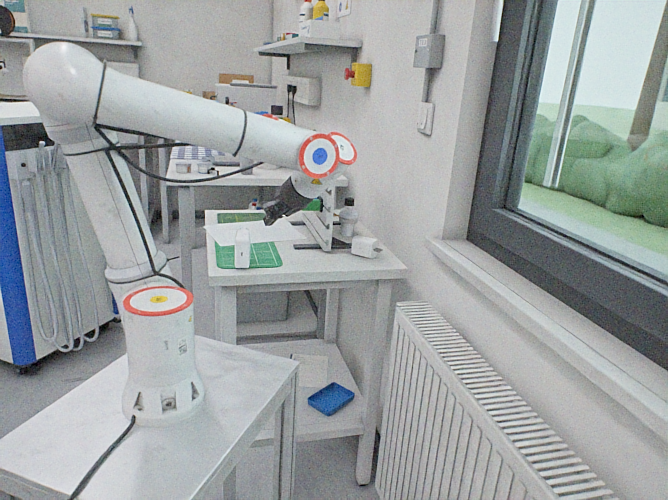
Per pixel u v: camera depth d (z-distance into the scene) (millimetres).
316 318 2415
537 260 1022
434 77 1336
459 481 973
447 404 1021
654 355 785
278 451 1155
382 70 1708
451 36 1242
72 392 955
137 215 889
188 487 759
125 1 3786
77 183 871
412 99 1476
